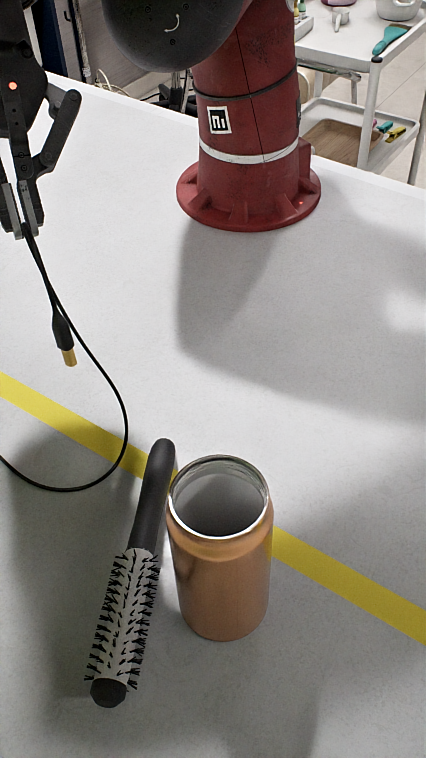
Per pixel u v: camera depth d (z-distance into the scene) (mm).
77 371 745
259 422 688
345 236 903
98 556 590
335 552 587
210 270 861
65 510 623
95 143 1096
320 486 634
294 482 637
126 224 936
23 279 859
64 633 544
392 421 685
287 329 782
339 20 1602
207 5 582
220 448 667
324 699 505
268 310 806
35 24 1989
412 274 845
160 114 1166
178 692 511
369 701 503
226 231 918
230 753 481
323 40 1581
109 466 656
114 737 491
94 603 561
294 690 510
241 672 520
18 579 577
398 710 498
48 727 496
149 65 639
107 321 800
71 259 885
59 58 2020
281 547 591
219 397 713
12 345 776
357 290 826
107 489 638
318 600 557
